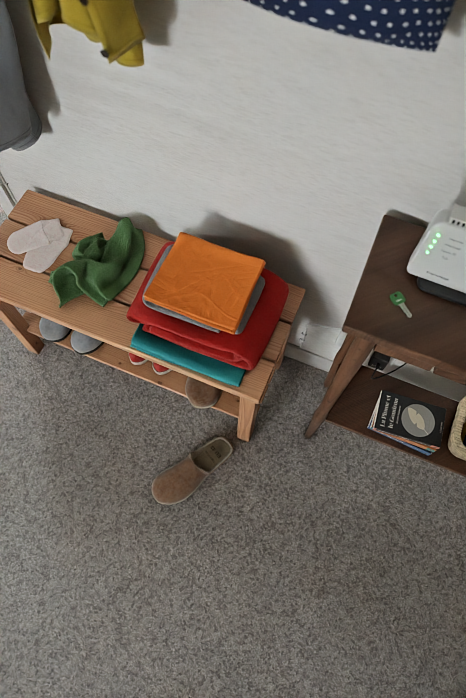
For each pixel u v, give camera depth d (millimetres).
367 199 944
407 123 773
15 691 1293
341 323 1375
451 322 844
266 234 1163
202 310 1047
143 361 1481
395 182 882
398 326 840
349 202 970
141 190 1207
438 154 798
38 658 1324
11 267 1274
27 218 1333
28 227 1319
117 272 1234
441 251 786
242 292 1063
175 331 1104
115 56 726
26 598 1381
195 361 1151
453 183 835
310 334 1502
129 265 1268
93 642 1341
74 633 1349
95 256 1227
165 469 1511
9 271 1269
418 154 813
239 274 1082
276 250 1202
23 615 1364
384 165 860
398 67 701
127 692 1296
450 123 744
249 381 1160
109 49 710
